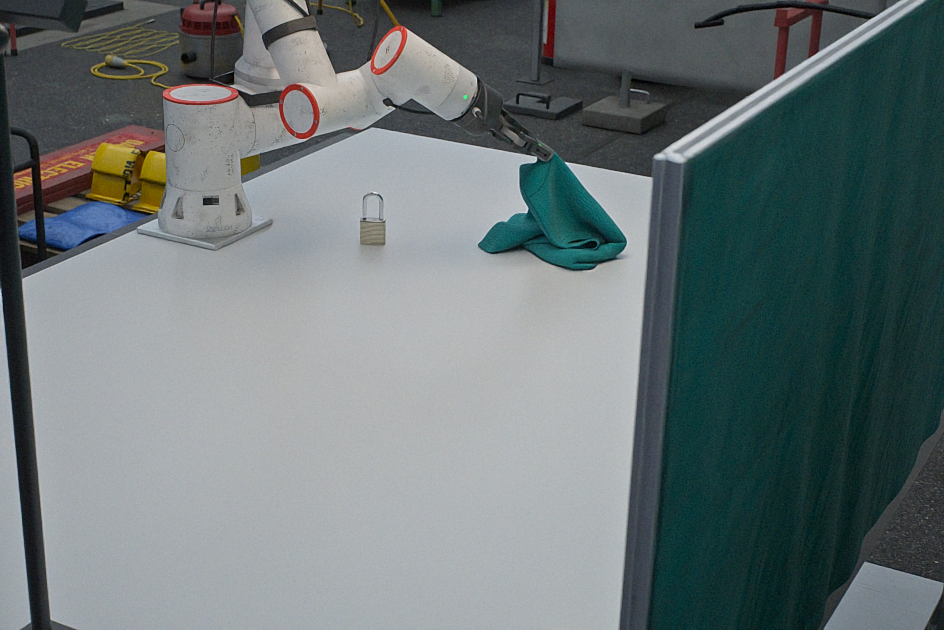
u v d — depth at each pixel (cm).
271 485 178.9
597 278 241.5
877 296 150.2
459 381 205.9
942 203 170.5
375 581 161.0
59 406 195.8
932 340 181.8
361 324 222.4
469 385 204.8
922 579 287.3
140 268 239.9
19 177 500.5
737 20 662.7
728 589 124.1
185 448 186.5
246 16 252.0
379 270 242.0
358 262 244.9
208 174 248.1
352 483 179.8
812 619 152.7
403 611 156.1
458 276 240.6
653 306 101.6
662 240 100.2
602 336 220.9
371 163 292.4
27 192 487.2
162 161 490.7
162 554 164.6
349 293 233.0
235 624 153.2
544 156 244.4
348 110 231.3
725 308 107.8
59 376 203.8
